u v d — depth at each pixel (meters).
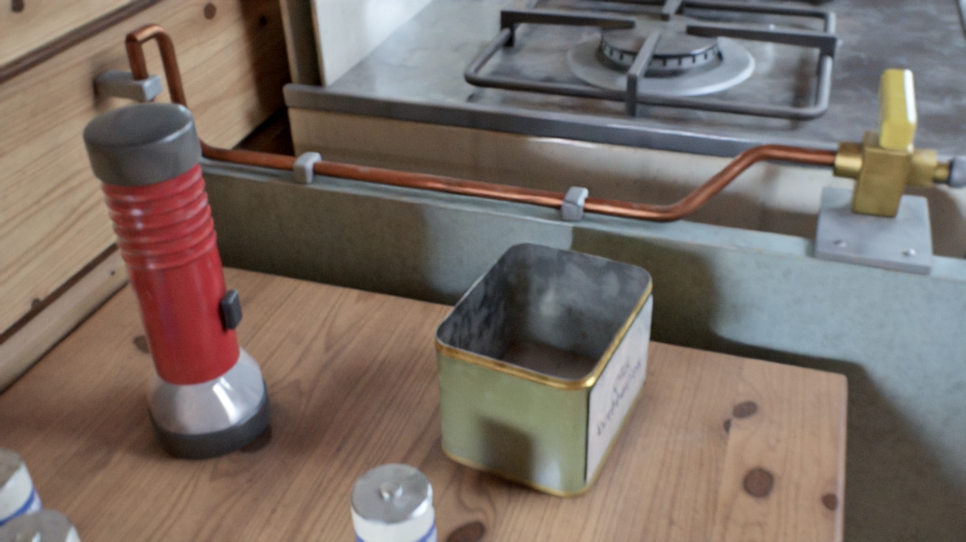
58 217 0.575
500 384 0.431
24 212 0.548
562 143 0.682
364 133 0.733
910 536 0.606
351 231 0.619
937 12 0.844
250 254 0.660
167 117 0.407
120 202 0.408
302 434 0.494
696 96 0.702
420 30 0.842
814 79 0.723
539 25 0.844
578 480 0.447
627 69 0.748
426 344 0.555
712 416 0.497
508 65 0.765
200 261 0.435
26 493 0.399
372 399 0.516
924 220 0.541
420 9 0.888
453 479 0.464
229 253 0.666
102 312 0.592
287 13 0.713
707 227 0.553
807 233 0.658
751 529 0.433
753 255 0.533
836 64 0.747
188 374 0.460
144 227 0.413
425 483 0.382
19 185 0.541
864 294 0.524
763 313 0.551
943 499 0.582
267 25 0.764
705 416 0.497
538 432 0.437
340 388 0.524
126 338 0.568
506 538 0.432
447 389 0.450
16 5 0.519
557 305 0.523
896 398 0.553
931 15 0.838
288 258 0.650
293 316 0.582
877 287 0.519
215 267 0.446
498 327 0.518
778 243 0.536
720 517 0.439
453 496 0.455
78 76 0.572
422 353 0.548
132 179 0.398
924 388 0.544
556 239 0.570
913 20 0.828
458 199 0.589
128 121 0.403
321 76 0.734
